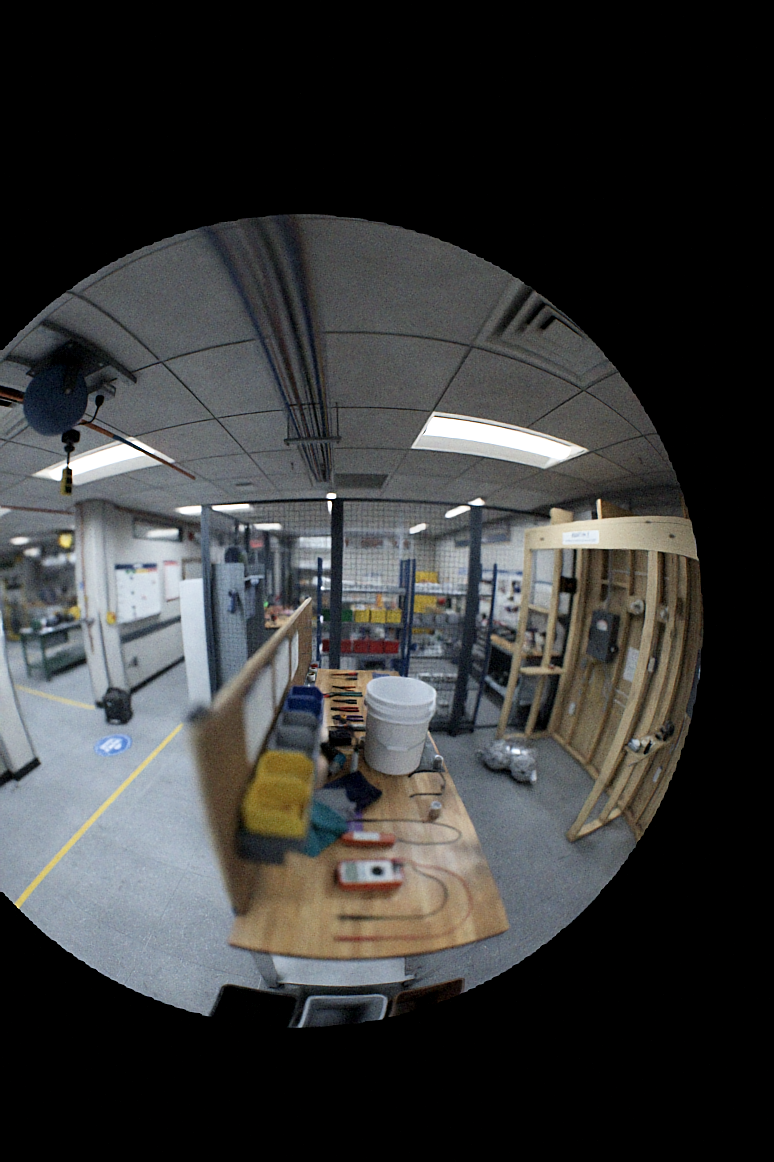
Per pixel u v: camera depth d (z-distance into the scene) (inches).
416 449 73.86
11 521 115.00
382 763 45.77
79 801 69.12
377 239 10.60
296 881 26.74
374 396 48.01
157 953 29.42
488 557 177.78
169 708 138.17
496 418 47.62
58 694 140.27
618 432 29.50
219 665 124.01
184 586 116.91
